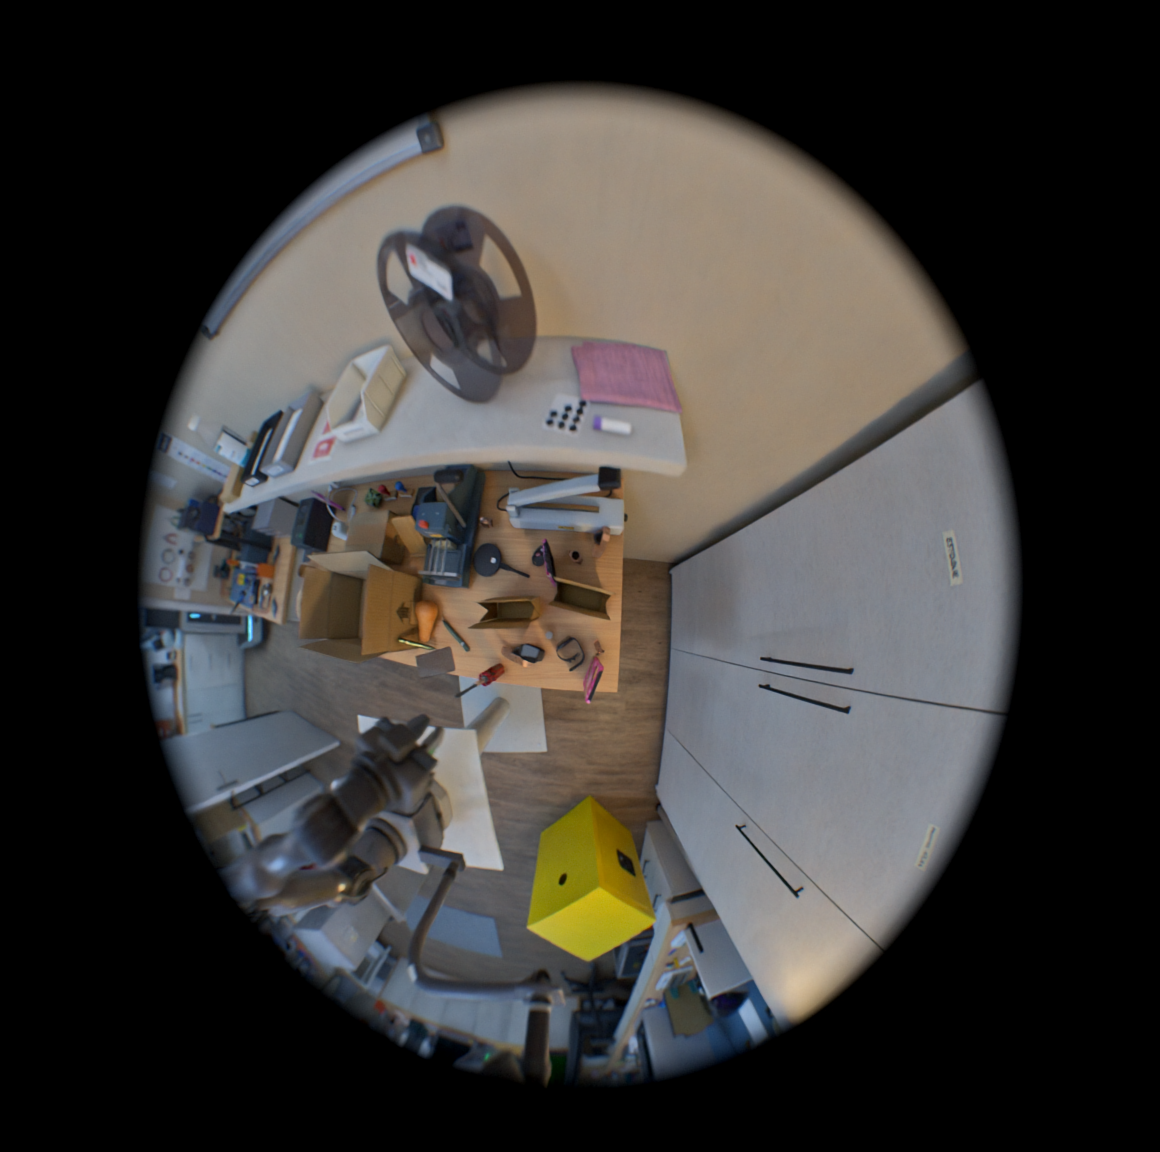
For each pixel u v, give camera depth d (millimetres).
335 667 1335
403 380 261
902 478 181
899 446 174
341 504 631
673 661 1326
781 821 370
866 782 195
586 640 599
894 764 151
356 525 519
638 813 1294
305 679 1288
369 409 214
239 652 1140
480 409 251
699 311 208
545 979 100
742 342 229
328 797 96
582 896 637
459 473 381
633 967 747
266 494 232
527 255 160
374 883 506
